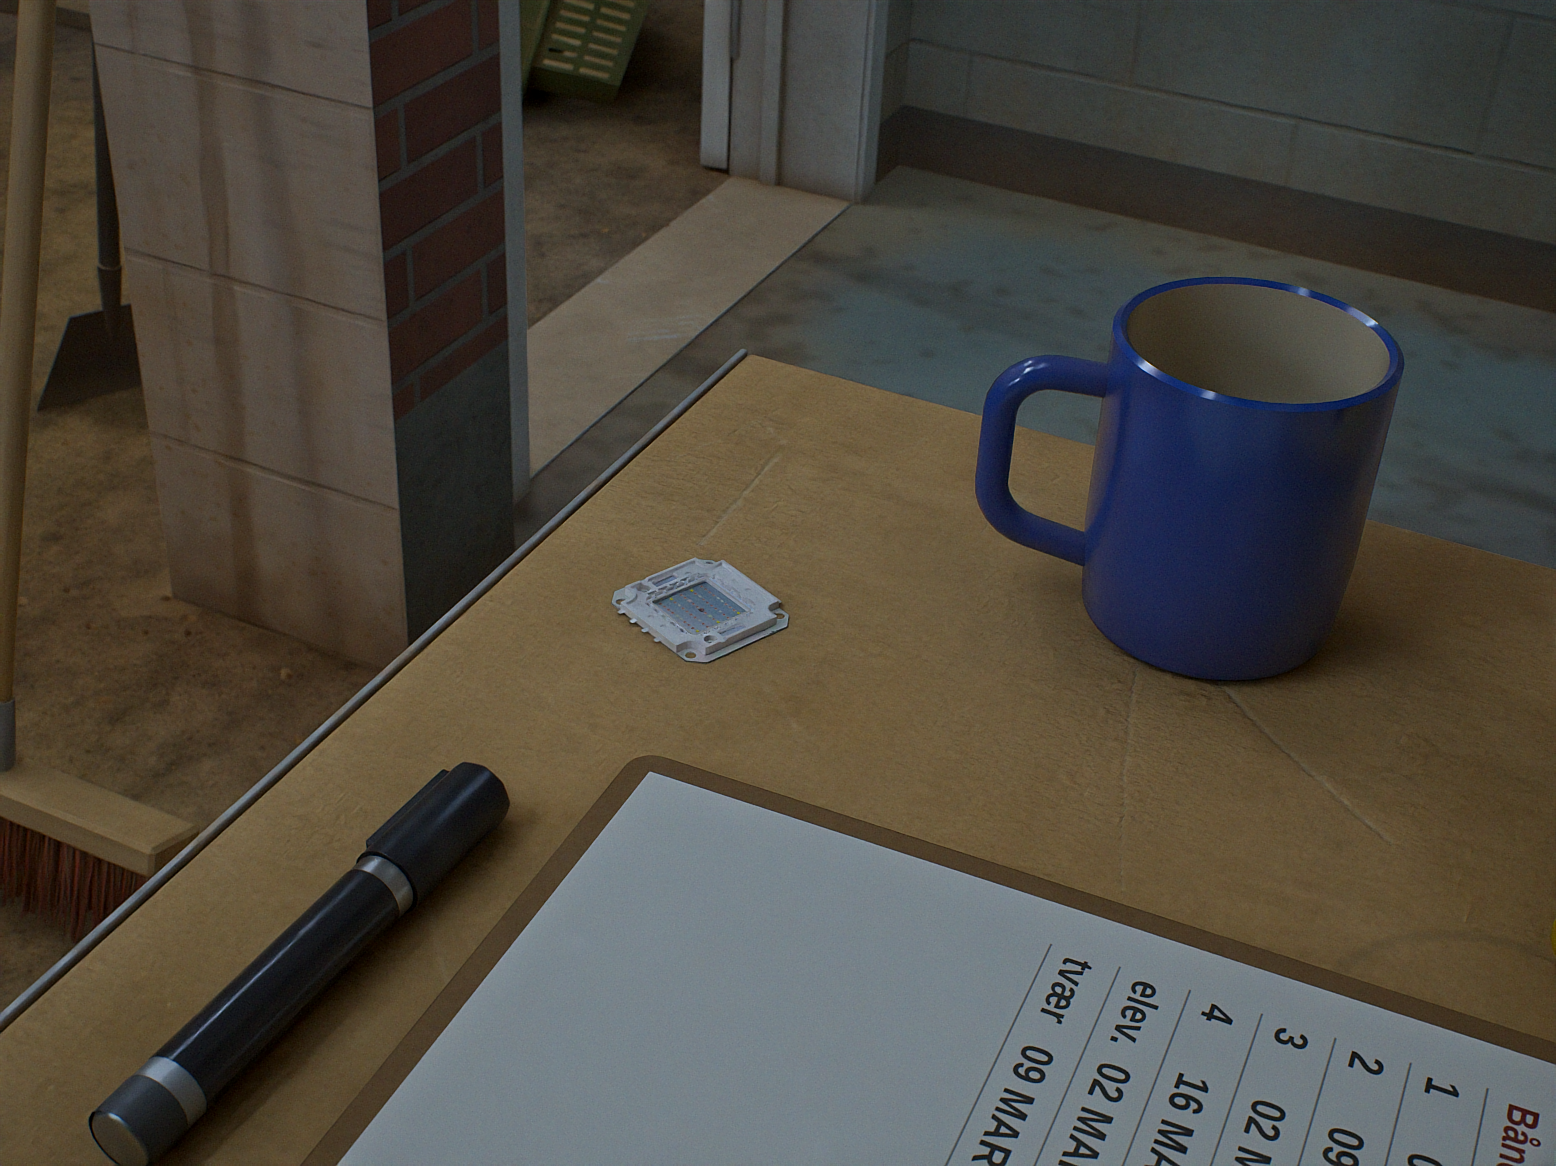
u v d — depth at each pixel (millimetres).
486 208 1953
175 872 524
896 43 3088
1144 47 2976
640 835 535
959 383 2653
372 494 1968
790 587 642
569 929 505
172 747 1975
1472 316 2881
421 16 1767
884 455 712
